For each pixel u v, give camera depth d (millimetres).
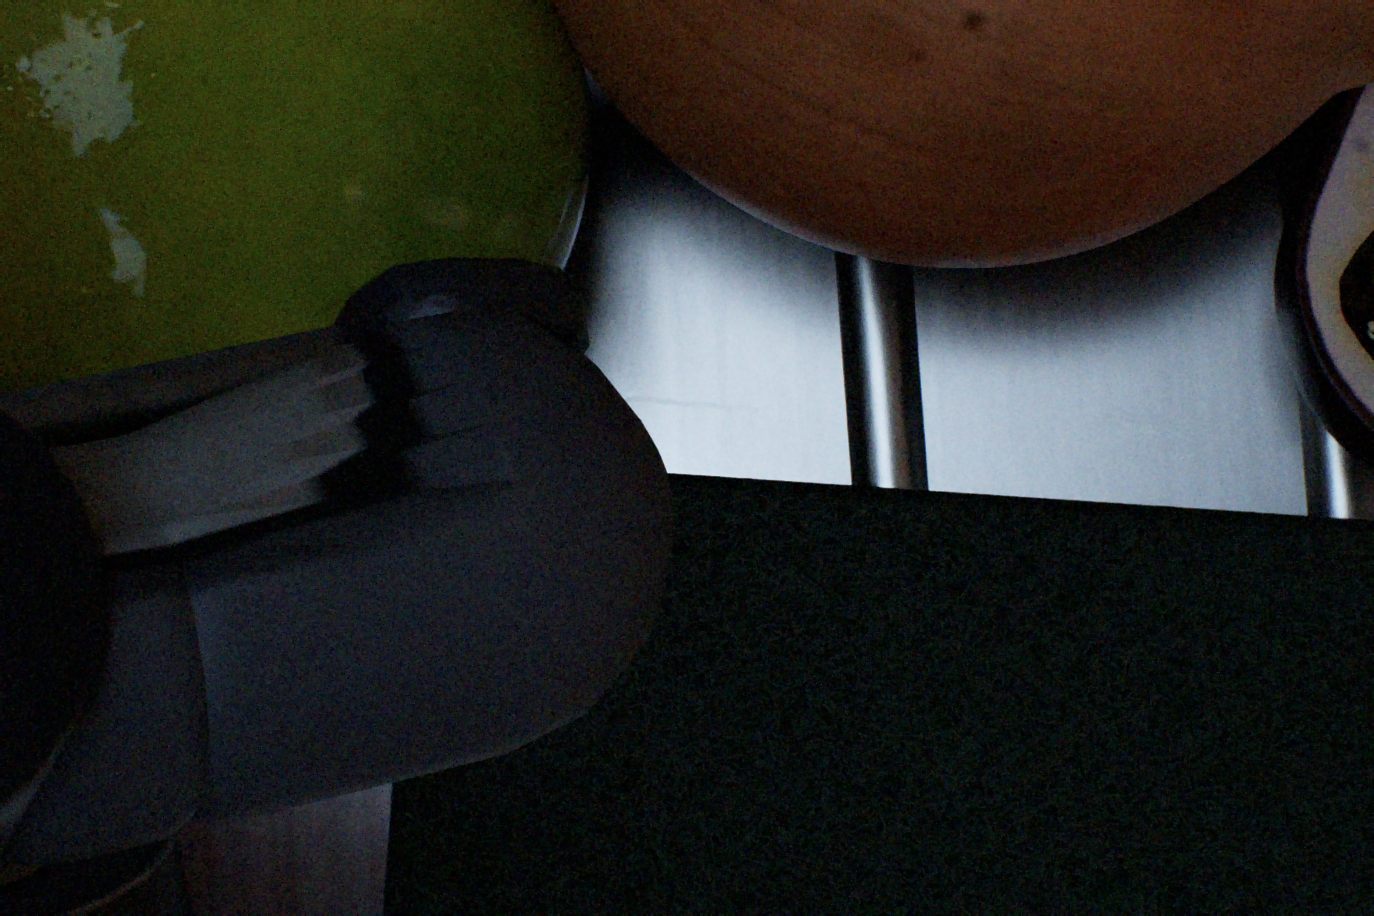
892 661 301
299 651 89
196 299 273
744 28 275
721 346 339
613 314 340
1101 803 299
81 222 269
